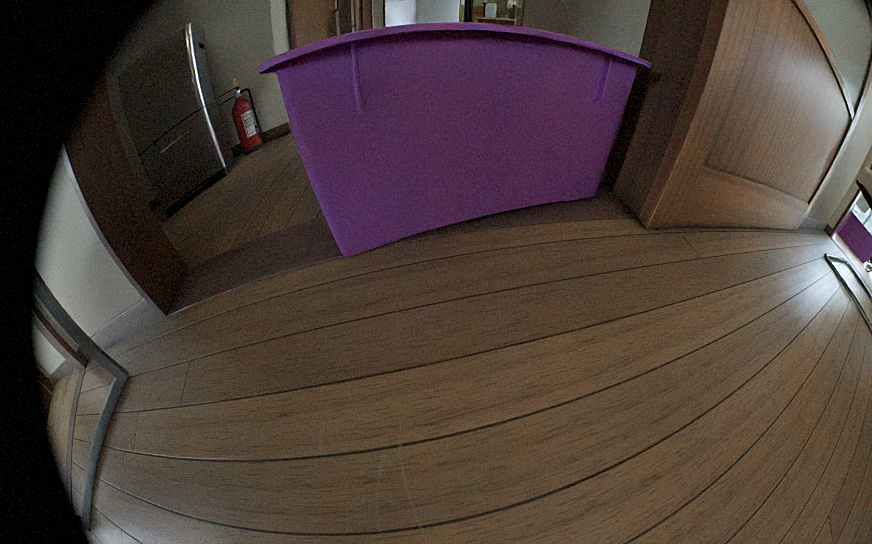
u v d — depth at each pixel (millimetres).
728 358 293
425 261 347
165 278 231
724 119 277
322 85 158
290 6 400
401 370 255
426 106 234
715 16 134
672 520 179
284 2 357
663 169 359
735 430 232
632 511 187
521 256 367
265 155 686
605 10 361
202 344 227
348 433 210
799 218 612
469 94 243
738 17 117
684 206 416
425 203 338
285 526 141
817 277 499
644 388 263
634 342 298
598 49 222
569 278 349
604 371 273
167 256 234
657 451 222
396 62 178
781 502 167
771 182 428
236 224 397
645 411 248
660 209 407
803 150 344
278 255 336
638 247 410
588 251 387
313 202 435
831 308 416
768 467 199
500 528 178
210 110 396
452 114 255
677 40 220
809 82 177
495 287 329
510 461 214
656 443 227
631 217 462
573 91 286
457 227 391
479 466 209
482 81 235
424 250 360
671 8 186
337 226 292
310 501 164
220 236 372
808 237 712
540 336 293
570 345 289
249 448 175
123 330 161
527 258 365
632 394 258
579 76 268
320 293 302
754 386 268
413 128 248
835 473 167
